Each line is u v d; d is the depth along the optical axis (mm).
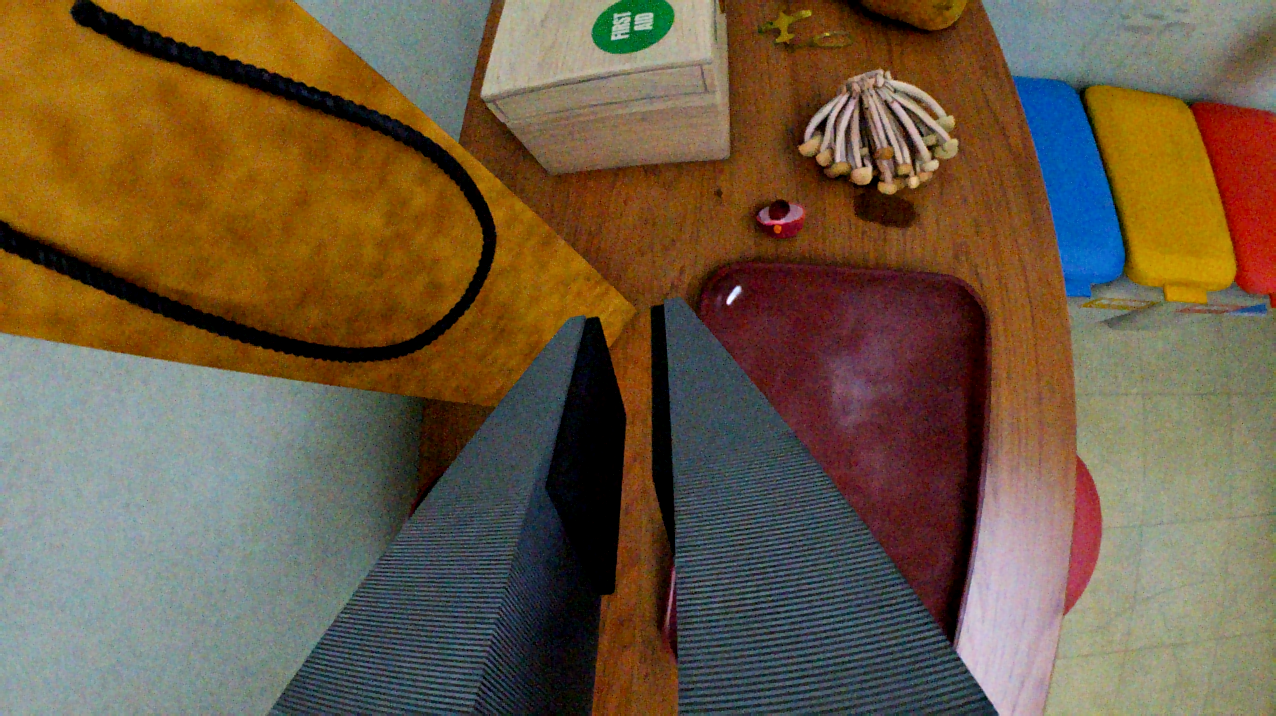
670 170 367
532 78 278
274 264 117
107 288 73
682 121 308
